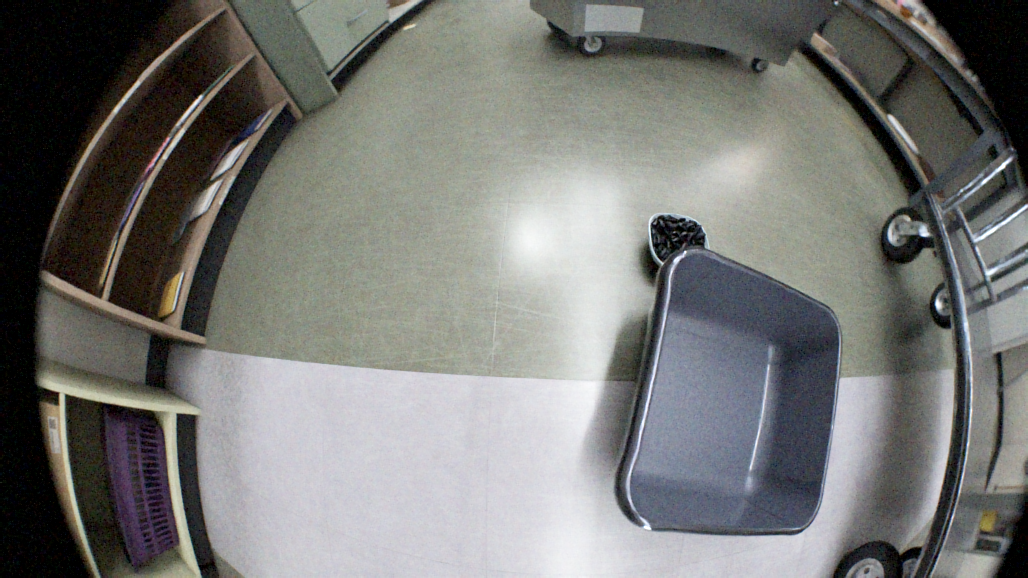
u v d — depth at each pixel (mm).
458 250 468
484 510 382
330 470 392
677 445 393
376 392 420
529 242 468
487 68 608
